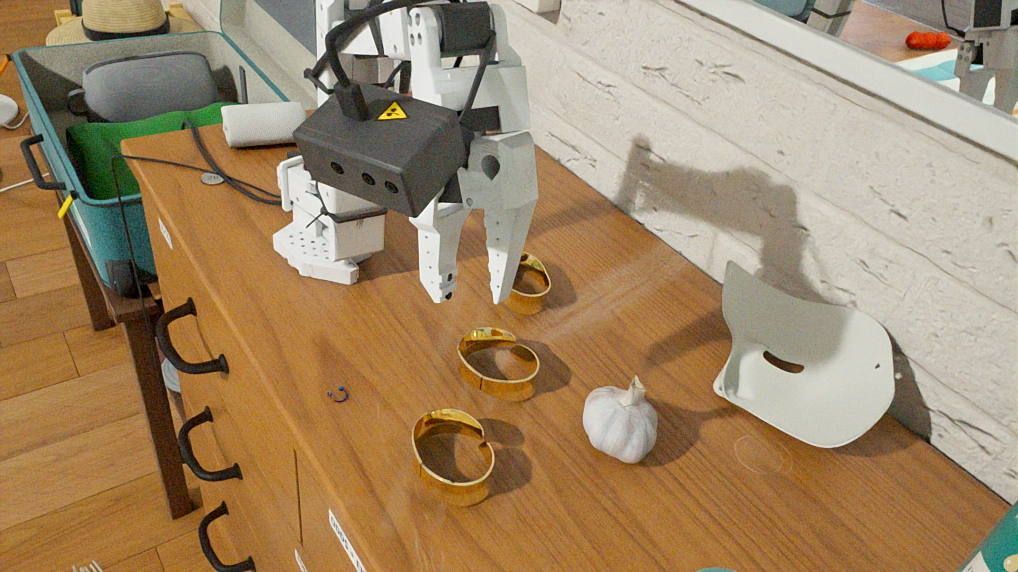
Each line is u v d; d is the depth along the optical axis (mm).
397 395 588
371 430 557
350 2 525
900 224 607
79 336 1700
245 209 756
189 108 1426
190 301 782
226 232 723
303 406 567
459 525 504
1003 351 569
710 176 753
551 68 907
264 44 1466
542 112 945
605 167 878
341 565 578
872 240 632
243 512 902
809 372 642
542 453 562
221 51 1507
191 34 1473
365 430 557
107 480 1422
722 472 570
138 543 1332
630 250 790
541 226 803
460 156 370
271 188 792
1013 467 587
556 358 645
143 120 1313
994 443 594
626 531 518
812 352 659
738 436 601
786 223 695
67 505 1373
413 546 487
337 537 564
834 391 626
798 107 652
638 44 782
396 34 427
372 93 368
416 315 665
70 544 1315
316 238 707
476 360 630
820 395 628
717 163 741
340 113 361
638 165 831
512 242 436
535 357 607
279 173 703
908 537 545
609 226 821
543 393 610
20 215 2013
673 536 520
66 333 1702
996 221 548
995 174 542
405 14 418
